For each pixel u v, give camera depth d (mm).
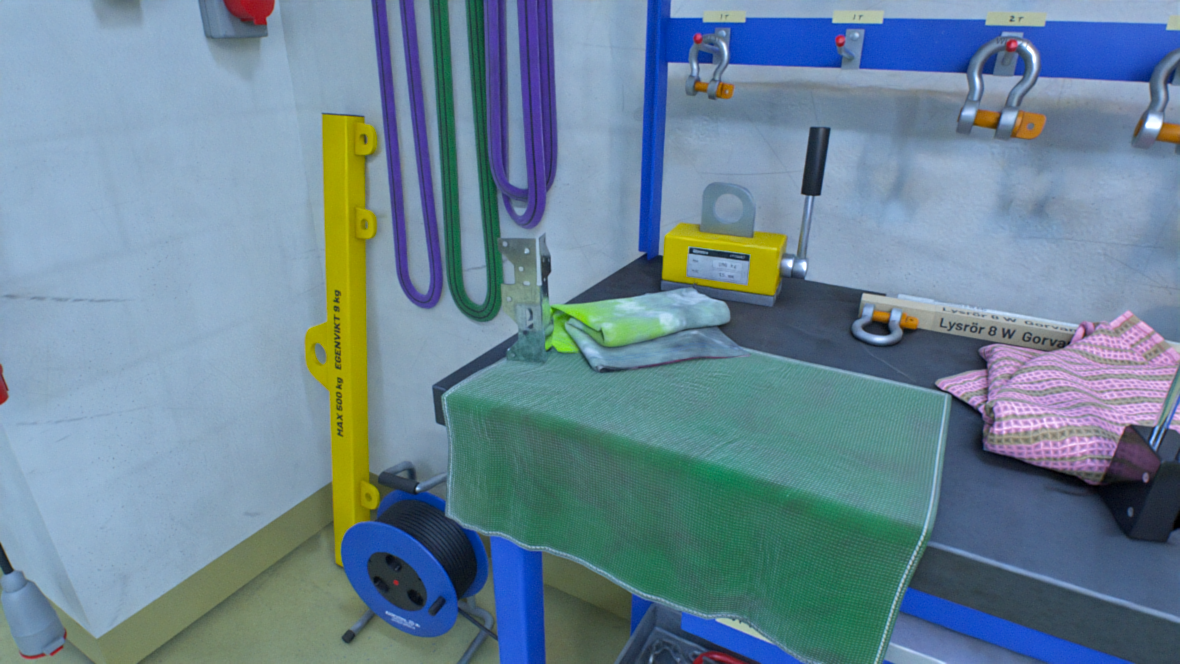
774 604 462
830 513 411
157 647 1330
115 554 1219
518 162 1128
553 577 1483
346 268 1308
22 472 1058
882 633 428
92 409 1132
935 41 654
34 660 1294
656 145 828
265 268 1375
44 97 975
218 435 1360
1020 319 653
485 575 1314
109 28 1030
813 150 688
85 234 1066
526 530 559
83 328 1093
